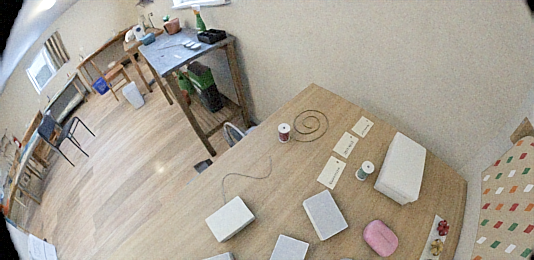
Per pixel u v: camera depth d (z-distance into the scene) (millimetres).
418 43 321
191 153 1332
